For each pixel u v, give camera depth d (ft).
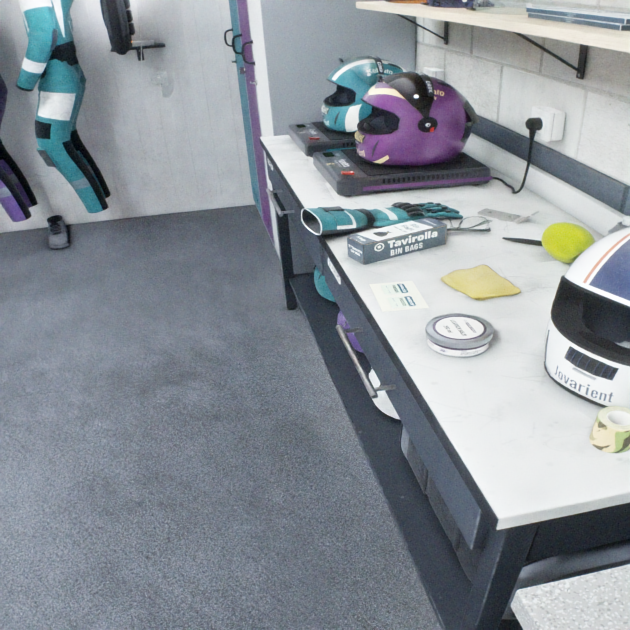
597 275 2.534
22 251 10.880
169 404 6.924
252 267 9.888
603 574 1.810
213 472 5.970
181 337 8.147
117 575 4.916
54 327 8.494
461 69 6.159
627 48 2.593
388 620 4.485
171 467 6.045
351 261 4.144
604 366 2.586
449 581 4.175
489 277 3.760
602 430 2.439
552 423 2.664
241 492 5.728
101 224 11.836
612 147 4.171
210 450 6.247
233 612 4.592
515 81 5.206
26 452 6.273
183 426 6.586
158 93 10.671
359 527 5.312
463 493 2.630
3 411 6.885
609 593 1.747
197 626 4.484
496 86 5.551
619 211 4.270
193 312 8.710
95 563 5.026
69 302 9.115
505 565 2.551
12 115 10.404
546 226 4.559
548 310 3.500
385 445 5.442
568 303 2.860
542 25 3.187
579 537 2.553
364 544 5.146
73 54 8.797
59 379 7.407
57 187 11.411
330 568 4.940
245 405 6.867
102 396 7.088
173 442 6.367
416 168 5.264
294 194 5.413
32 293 9.423
